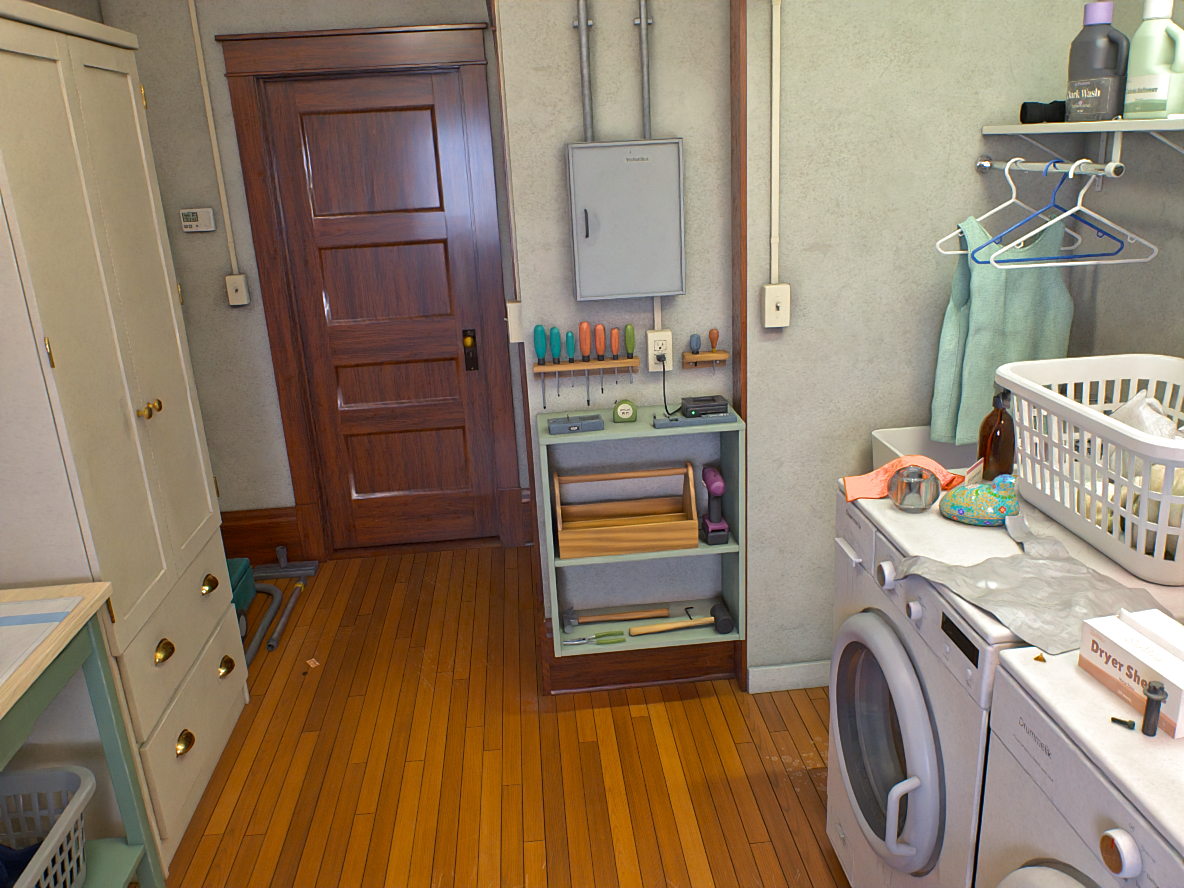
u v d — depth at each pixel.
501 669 3.177
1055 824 1.209
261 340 3.785
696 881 2.224
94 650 1.962
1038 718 1.226
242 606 3.551
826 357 2.657
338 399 3.987
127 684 2.160
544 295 2.639
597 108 2.498
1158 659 1.156
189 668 2.521
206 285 3.699
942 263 2.604
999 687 1.327
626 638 2.768
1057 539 1.608
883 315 2.635
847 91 2.438
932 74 2.444
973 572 1.546
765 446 2.724
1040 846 1.251
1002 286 2.392
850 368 2.674
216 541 2.812
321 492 4.065
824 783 2.537
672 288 2.567
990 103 2.481
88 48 2.176
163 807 2.282
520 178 2.535
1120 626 1.236
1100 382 1.865
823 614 2.916
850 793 1.949
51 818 2.022
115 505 2.165
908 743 1.606
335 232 3.773
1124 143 2.366
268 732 2.891
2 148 1.774
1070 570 1.526
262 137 3.542
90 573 2.046
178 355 2.632
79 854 1.967
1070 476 1.645
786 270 2.570
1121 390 2.458
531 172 2.533
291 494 3.997
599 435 2.519
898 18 2.394
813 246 2.556
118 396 2.225
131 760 2.083
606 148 2.437
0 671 1.639
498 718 2.905
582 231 2.497
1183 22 2.122
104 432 2.137
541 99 2.478
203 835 2.458
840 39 2.397
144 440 2.338
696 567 2.947
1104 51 2.113
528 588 3.750
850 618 1.890
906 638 1.697
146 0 3.370
